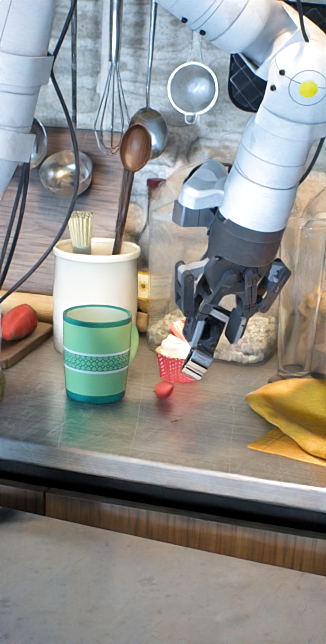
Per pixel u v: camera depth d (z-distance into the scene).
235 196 1.222
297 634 1.162
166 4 1.099
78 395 1.542
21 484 1.462
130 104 1.892
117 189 1.888
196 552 1.322
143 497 1.468
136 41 1.861
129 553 1.312
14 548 1.308
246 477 1.342
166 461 1.371
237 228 1.235
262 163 1.192
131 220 1.947
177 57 1.854
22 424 1.460
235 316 1.351
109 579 1.252
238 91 1.760
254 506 1.429
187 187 1.227
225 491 1.352
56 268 1.711
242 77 1.752
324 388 1.521
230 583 1.257
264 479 1.337
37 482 1.506
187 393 1.599
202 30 1.112
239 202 1.221
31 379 1.623
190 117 1.871
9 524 1.365
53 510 1.447
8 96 1.057
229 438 1.450
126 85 1.891
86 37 1.884
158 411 1.528
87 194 1.901
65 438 1.424
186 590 1.238
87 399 1.539
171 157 1.896
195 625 1.170
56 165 1.899
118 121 1.911
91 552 1.309
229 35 1.108
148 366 1.701
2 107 1.059
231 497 1.354
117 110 1.901
